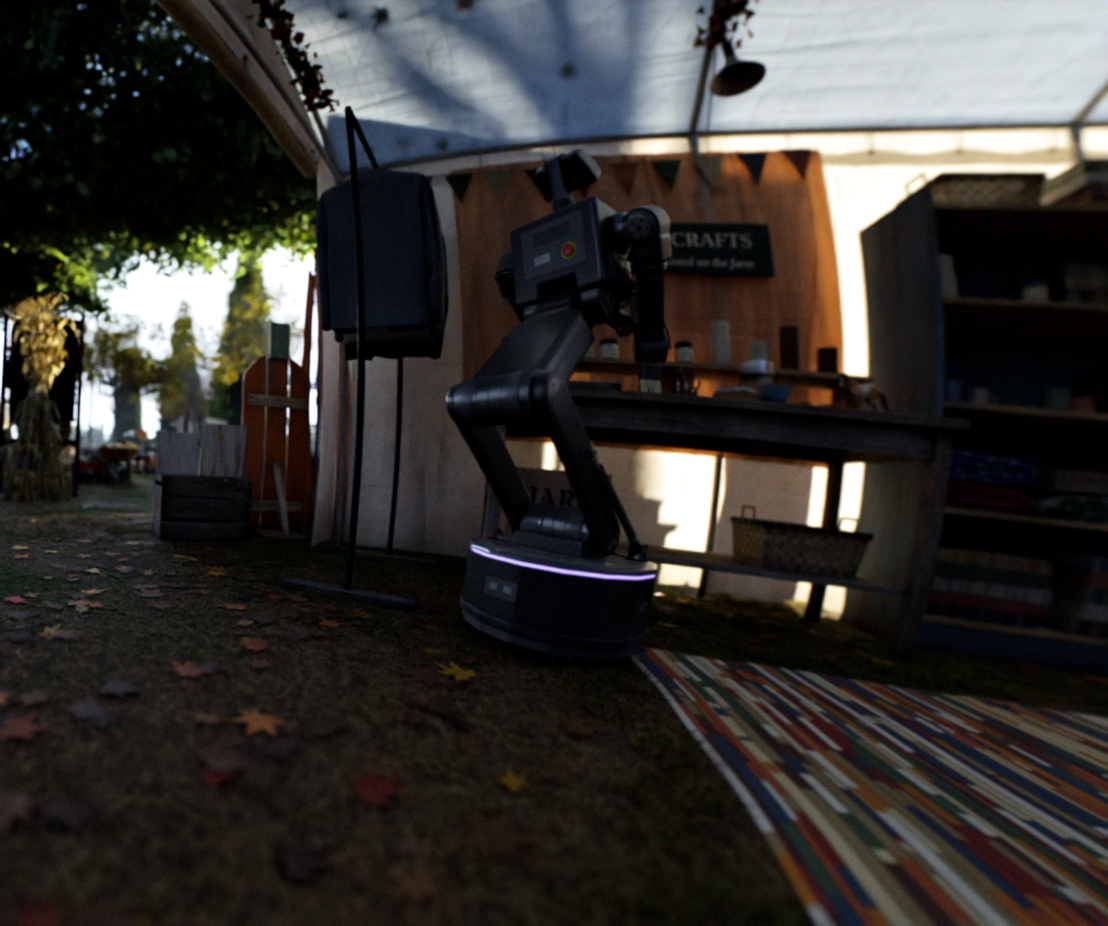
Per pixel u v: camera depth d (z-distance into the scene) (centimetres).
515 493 105.3
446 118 162.3
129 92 259.9
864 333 69.8
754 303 99.7
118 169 350.1
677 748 45.1
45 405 431.0
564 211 80.8
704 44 70.6
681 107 96.2
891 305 53.9
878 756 25.9
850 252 67.8
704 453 122.6
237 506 249.5
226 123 310.3
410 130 177.3
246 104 321.1
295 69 154.2
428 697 74.9
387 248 147.4
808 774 29.9
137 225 446.6
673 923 20.9
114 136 303.3
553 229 85.1
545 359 77.8
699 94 85.8
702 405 87.9
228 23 121.3
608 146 129.5
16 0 197.2
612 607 74.3
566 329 78.4
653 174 117.0
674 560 99.8
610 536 82.3
